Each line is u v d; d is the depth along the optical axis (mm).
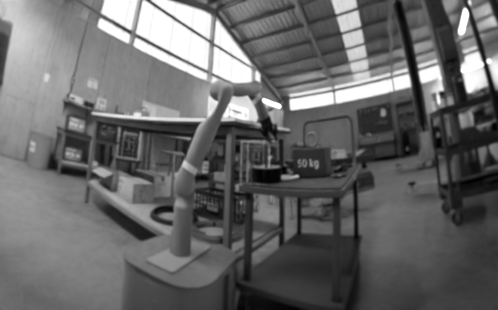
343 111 9420
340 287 619
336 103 9759
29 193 1508
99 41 4227
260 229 1404
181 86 5922
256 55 9711
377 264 999
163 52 5881
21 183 1639
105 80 4152
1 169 1710
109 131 3446
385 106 8319
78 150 3026
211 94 1091
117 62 4488
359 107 9035
